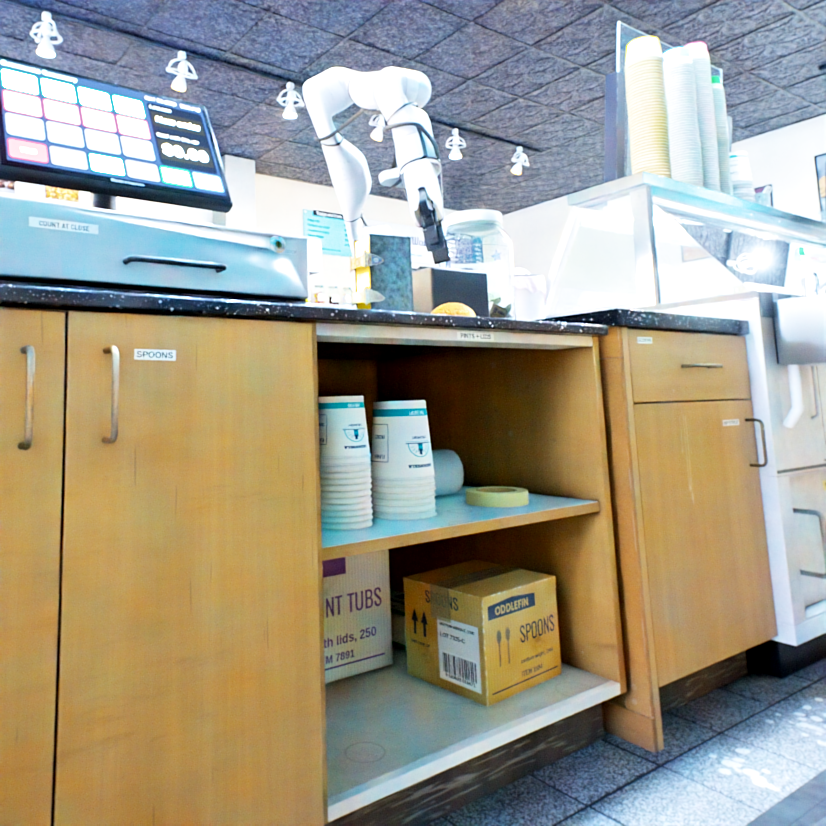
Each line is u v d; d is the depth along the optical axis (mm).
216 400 873
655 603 1331
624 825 1073
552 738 1252
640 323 1389
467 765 1135
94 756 750
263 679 868
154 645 797
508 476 1522
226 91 5625
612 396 1368
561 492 1408
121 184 1023
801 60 5438
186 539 831
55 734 739
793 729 1363
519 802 1130
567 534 1393
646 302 1857
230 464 874
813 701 1483
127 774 767
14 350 747
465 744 1076
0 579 717
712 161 2157
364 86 1374
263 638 874
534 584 1311
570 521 1388
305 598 914
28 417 713
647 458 1371
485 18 4670
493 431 1563
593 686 1276
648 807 1114
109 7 4434
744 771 1216
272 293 942
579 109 6181
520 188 8427
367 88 1363
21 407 745
